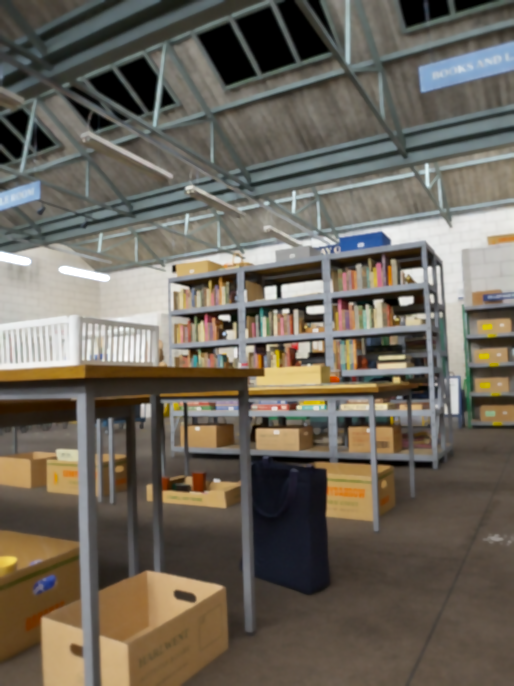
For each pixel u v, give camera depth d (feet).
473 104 24.209
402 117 25.672
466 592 6.030
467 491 11.469
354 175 27.971
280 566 6.503
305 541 6.254
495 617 5.339
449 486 12.091
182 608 5.217
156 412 5.865
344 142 27.540
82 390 3.522
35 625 5.063
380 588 6.286
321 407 16.297
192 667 4.466
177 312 18.759
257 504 6.855
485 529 8.529
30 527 9.545
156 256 50.516
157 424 5.865
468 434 22.851
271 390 9.499
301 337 16.470
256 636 5.176
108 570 7.203
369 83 24.454
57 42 17.622
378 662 4.586
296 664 4.613
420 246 14.890
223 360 18.104
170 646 4.244
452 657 4.598
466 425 27.118
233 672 4.511
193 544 8.338
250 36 23.405
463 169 35.559
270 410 17.029
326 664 4.593
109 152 20.645
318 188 39.681
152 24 16.234
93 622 3.418
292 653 4.813
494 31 21.006
